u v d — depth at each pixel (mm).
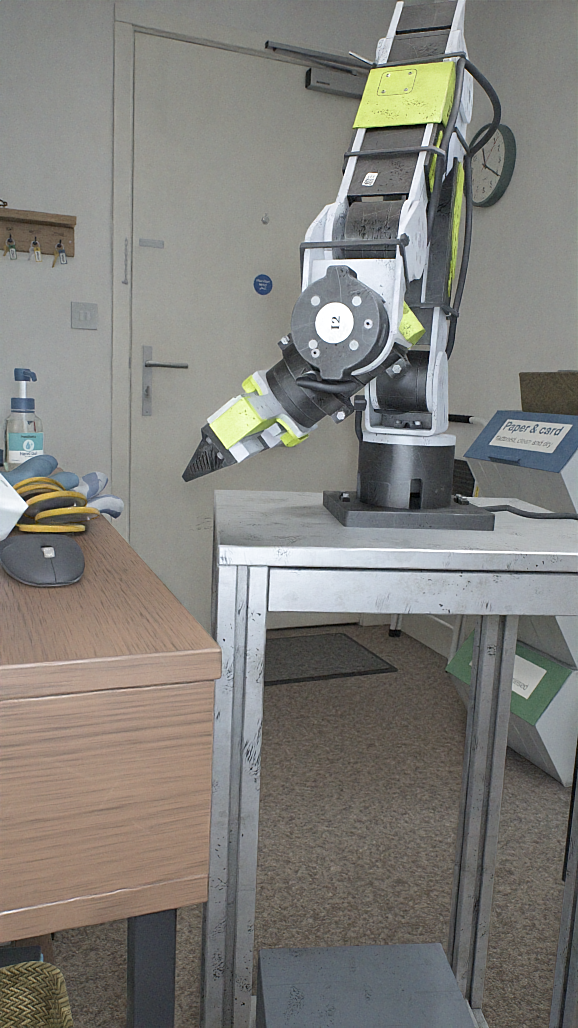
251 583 618
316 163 2824
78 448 2693
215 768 642
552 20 2296
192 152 2664
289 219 2823
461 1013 892
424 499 745
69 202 2551
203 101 2649
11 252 2485
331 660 2759
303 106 2773
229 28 2621
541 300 2365
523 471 1918
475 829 1002
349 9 2772
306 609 629
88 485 831
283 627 3091
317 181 2837
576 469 1791
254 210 2773
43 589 525
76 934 1354
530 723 1881
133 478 2779
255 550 614
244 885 662
